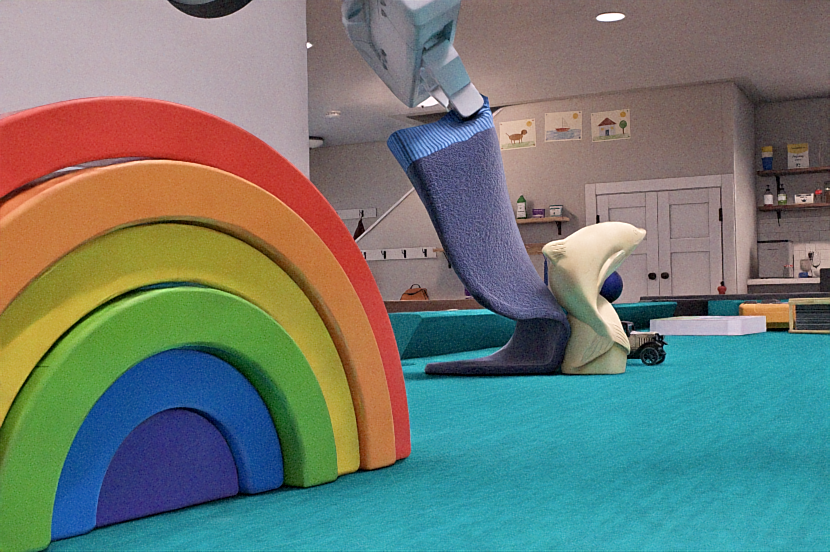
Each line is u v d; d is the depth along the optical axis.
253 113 2.585
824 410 0.448
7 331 0.216
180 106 0.261
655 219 7.767
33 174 0.226
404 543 0.218
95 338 0.229
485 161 0.682
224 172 0.264
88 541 0.226
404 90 0.763
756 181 8.472
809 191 8.294
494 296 0.661
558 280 0.682
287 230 0.283
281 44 2.707
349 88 7.512
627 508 0.249
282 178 0.290
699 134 7.641
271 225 0.278
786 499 0.256
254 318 0.269
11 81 1.900
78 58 2.053
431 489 0.280
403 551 0.211
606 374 0.684
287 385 0.279
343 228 0.312
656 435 0.379
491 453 0.343
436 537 0.223
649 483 0.282
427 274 8.603
